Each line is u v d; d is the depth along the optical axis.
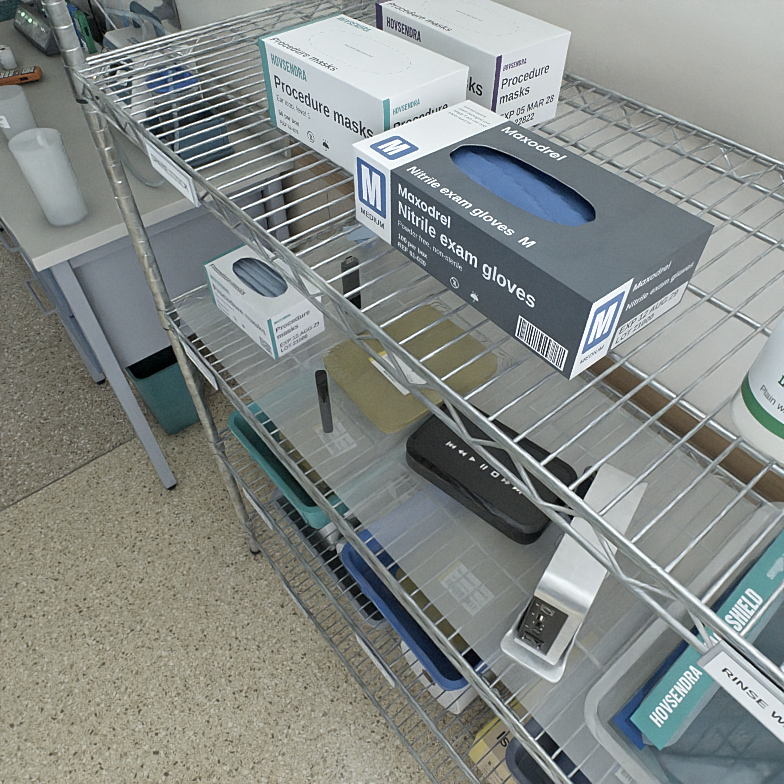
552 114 0.650
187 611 1.642
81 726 1.460
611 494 0.617
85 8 2.001
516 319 0.425
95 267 1.339
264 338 0.965
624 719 0.612
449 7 0.636
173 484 1.876
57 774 1.395
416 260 0.490
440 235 0.448
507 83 0.582
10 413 2.091
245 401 2.115
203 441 2.006
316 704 1.490
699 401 0.846
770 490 0.817
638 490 0.619
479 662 0.938
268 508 1.681
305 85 0.568
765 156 0.596
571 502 0.352
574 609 0.553
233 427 1.235
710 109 0.644
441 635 0.696
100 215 1.269
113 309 1.429
